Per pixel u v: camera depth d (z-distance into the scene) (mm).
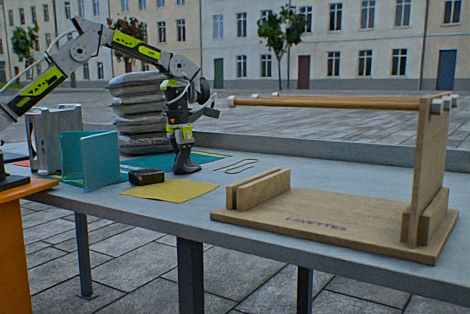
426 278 578
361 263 624
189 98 1182
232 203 816
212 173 1205
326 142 1381
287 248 686
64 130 1222
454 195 962
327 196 907
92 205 933
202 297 932
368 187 1037
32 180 1051
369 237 675
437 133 691
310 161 1360
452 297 564
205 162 1354
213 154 1492
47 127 1168
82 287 2149
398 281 599
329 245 685
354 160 1343
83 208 952
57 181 1047
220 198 956
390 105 638
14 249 1020
